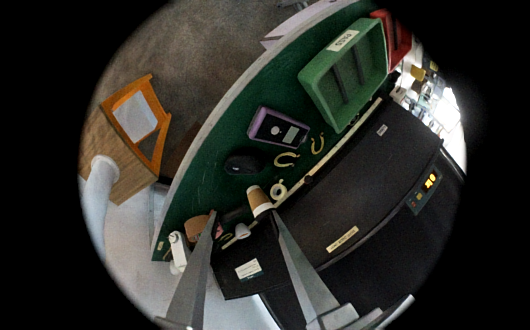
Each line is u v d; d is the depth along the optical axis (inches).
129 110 15.01
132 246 16.86
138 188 13.55
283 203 21.67
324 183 18.83
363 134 16.42
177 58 19.93
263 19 21.29
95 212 4.72
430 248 10.75
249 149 11.43
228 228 21.50
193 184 11.24
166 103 25.86
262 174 15.32
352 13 5.25
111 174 8.65
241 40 24.01
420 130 11.14
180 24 14.10
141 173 12.70
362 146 16.66
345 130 17.69
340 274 21.11
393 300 11.10
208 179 11.80
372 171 15.06
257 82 7.93
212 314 18.18
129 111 15.12
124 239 16.05
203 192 12.61
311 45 7.17
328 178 18.67
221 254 26.43
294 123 10.65
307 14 7.64
